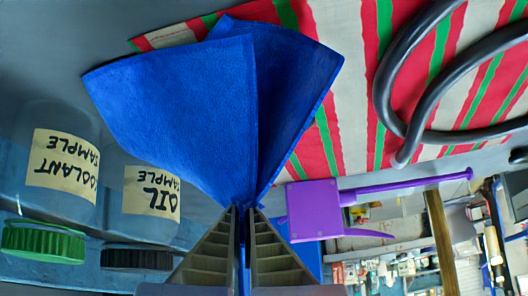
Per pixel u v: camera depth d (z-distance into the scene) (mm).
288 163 344
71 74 199
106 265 242
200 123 175
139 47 181
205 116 173
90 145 227
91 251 346
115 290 363
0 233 245
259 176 158
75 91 215
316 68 154
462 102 250
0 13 147
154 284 89
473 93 238
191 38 177
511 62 201
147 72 187
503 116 277
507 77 218
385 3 158
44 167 195
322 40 183
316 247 1597
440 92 208
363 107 251
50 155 200
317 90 144
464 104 253
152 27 170
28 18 153
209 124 171
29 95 215
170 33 173
